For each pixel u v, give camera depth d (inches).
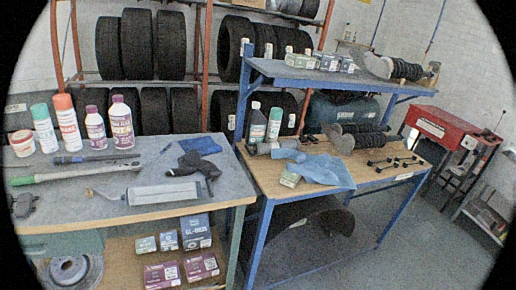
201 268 45.65
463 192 97.42
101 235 27.92
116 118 33.61
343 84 37.97
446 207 89.16
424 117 95.38
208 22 70.08
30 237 22.52
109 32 62.56
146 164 34.37
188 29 90.35
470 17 86.94
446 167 107.75
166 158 36.53
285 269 57.13
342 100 115.25
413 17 114.79
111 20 64.05
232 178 34.84
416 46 116.09
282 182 37.87
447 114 98.47
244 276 53.83
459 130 81.96
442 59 104.22
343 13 112.21
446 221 86.38
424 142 105.98
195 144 41.19
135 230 62.56
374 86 41.07
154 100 80.62
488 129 83.81
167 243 49.63
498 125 83.76
